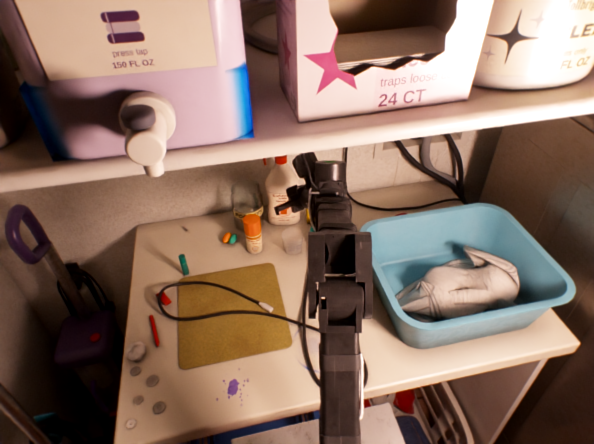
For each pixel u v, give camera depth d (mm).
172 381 870
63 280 1179
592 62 446
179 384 865
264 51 551
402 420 1654
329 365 567
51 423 964
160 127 315
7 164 358
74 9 288
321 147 395
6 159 364
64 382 1497
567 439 1078
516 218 1128
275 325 964
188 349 922
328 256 585
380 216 1249
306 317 982
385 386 856
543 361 1038
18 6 281
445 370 879
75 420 1538
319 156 1228
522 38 410
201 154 373
